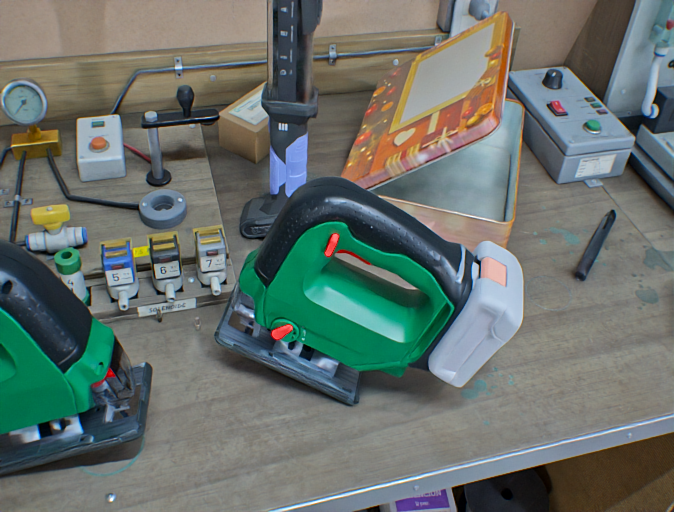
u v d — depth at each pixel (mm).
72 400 576
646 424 719
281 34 711
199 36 1044
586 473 1169
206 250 751
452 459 672
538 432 700
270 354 703
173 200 873
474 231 809
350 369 728
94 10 979
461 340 621
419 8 1116
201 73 1050
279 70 737
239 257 852
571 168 985
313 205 582
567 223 938
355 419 697
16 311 515
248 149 980
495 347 615
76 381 566
